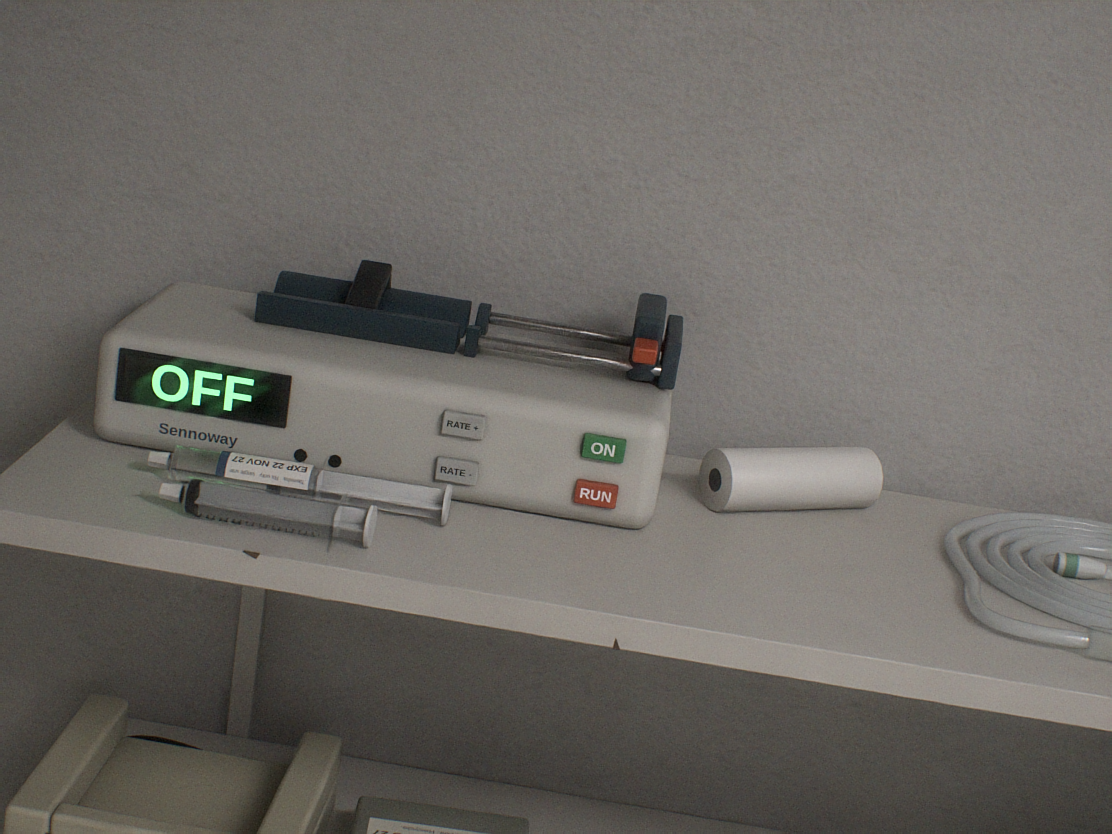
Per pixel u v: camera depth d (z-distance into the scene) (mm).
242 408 1074
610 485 1069
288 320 1134
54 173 1232
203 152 1220
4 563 1314
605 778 1322
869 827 1316
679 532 1096
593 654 1297
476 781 1310
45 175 1233
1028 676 965
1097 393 1217
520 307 1232
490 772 1328
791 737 1302
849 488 1158
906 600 1044
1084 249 1192
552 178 1207
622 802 1326
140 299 1252
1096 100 1165
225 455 1044
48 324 1262
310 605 1303
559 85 1190
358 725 1326
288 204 1225
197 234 1236
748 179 1197
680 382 1238
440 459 1071
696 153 1195
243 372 1068
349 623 1305
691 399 1240
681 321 1172
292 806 1132
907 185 1190
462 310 1181
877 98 1176
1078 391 1218
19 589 1318
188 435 1084
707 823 1301
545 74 1189
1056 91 1166
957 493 1243
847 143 1185
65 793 1111
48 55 1211
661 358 1158
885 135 1182
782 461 1140
